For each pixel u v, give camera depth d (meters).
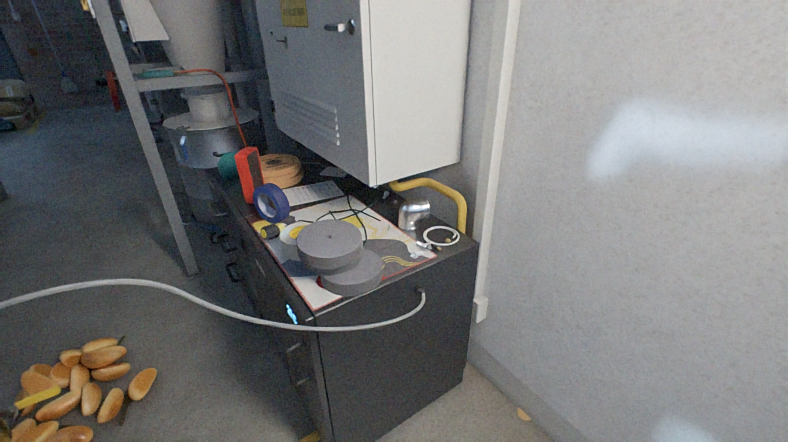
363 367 0.957
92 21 5.430
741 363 0.665
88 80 5.658
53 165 3.384
